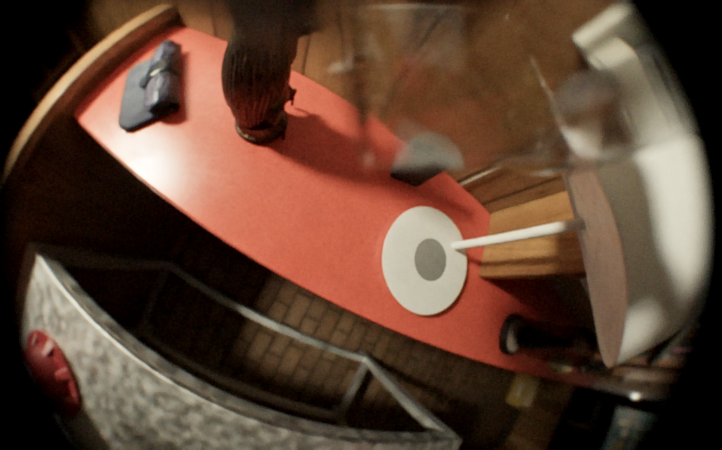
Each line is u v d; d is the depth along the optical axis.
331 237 0.292
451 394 1.303
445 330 0.332
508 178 0.324
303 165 0.296
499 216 0.400
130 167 0.196
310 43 0.259
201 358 0.819
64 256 0.195
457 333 0.341
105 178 0.302
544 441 0.987
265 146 0.280
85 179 0.238
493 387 1.484
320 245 0.284
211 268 0.943
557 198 0.270
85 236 0.283
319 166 0.305
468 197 0.413
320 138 0.314
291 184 0.285
